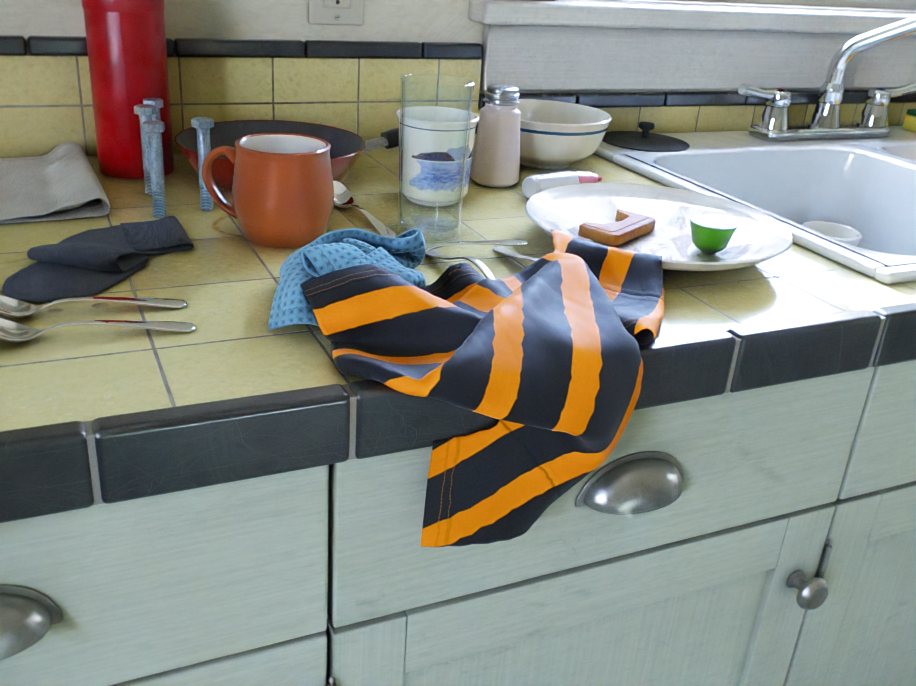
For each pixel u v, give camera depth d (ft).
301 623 2.129
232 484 1.895
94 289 2.246
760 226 2.922
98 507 1.789
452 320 2.043
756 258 2.649
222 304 2.239
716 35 4.351
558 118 3.947
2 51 3.151
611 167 3.827
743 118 4.643
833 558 2.958
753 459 2.577
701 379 2.244
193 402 1.791
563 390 1.958
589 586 2.507
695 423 2.413
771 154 4.207
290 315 2.074
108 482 1.693
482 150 3.356
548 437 2.059
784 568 2.865
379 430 1.901
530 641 2.539
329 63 3.652
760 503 2.675
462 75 3.910
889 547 3.123
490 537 2.114
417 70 3.817
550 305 2.137
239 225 2.799
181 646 2.011
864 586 3.160
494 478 2.046
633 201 3.148
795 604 2.976
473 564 2.285
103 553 1.835
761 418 2.518
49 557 1.789
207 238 2.672
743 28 4.275
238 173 2.571
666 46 4.261
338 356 1.939
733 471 2.562
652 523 2.508
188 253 2.547
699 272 2.696
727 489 2.584
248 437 1.778
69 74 3.279
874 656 3.395
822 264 2.843
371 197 3.176
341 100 3.734
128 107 3.071
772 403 2.511
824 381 2.566
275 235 2.598
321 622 2.153
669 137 4.215
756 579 2.871
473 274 2.323
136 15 2.967
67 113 3.329
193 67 3.444
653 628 2.752
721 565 2.721
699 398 2.275
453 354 1.881
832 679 3.334
